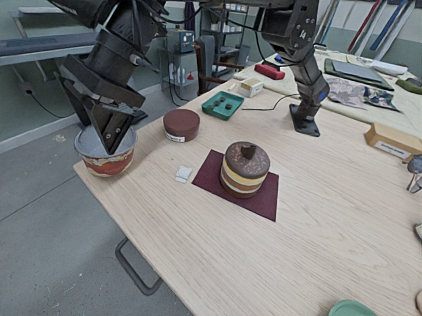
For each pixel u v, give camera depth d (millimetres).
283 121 526
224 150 393
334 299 189
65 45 980
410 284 202
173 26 2231
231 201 286
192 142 406
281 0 239
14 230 859
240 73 836
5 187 1050
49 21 1210
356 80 936
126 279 757
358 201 307
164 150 375
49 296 674
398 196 322
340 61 1356
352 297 191
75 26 1359
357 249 237
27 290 678
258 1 232
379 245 243
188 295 185
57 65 1248
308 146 433
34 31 1165
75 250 826
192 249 224
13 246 801
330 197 310
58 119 1547
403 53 2485
